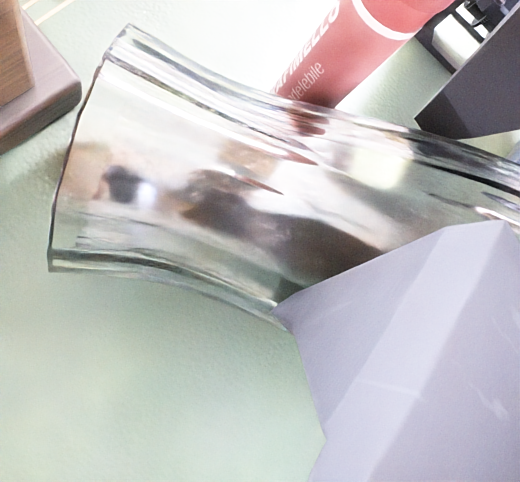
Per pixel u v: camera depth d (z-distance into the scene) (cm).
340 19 10.7
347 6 10.3
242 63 17.8
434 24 20.3
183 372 14.8
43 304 13.8
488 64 11.7
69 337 13.9
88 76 15.7
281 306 10.1
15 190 14.2
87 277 14.4
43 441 13.0
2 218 13.9
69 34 15.8
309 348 5.3
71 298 14.1
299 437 15.6
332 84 12.4
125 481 13.5
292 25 19.0
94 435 13.5
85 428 13.5
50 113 14.2
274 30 18.6
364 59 11.2
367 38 10.5
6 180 14.2
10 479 12.5
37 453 12.9
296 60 13.1
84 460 13.3
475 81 12.2
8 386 13.0
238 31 18.1
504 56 11.3
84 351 13.9
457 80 12.5
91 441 13.4
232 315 15.7
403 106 20.0
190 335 15.1
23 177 14.3
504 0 15.0
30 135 14.5
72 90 14.1
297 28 19.0
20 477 12.6
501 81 11.8
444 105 13.3
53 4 15.8
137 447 13.8
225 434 14.8
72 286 14.2
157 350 14.7
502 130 12.8
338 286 6.4
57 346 13.7
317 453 15.6
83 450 13.3
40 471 12.8
